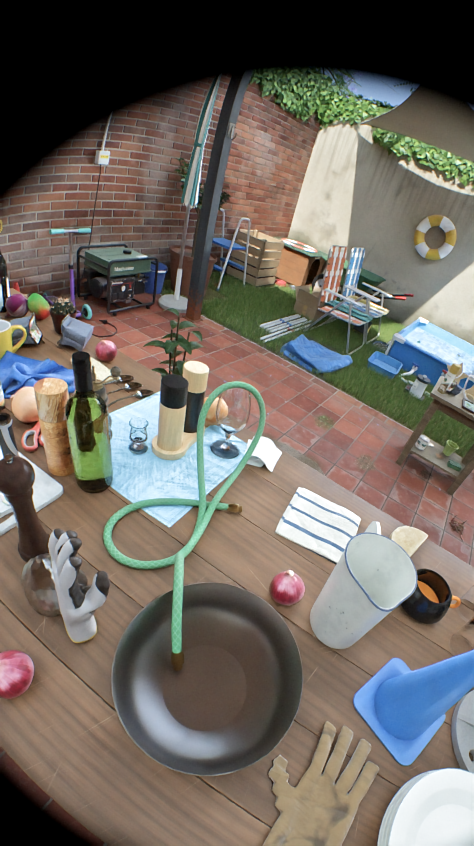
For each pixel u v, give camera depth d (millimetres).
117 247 3101
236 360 2954
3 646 471
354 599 528
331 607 582
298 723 536
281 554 755
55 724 429
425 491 2440
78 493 704
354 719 561
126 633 471
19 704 428
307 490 917
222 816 417
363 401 3136
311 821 439
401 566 592
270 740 449
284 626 552
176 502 752
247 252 4117
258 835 412
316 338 3834
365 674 623
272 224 4935
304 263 4946
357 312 3725
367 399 3070
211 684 533
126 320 2900
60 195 2349
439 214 4408
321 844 415
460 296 4810
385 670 634
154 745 424
